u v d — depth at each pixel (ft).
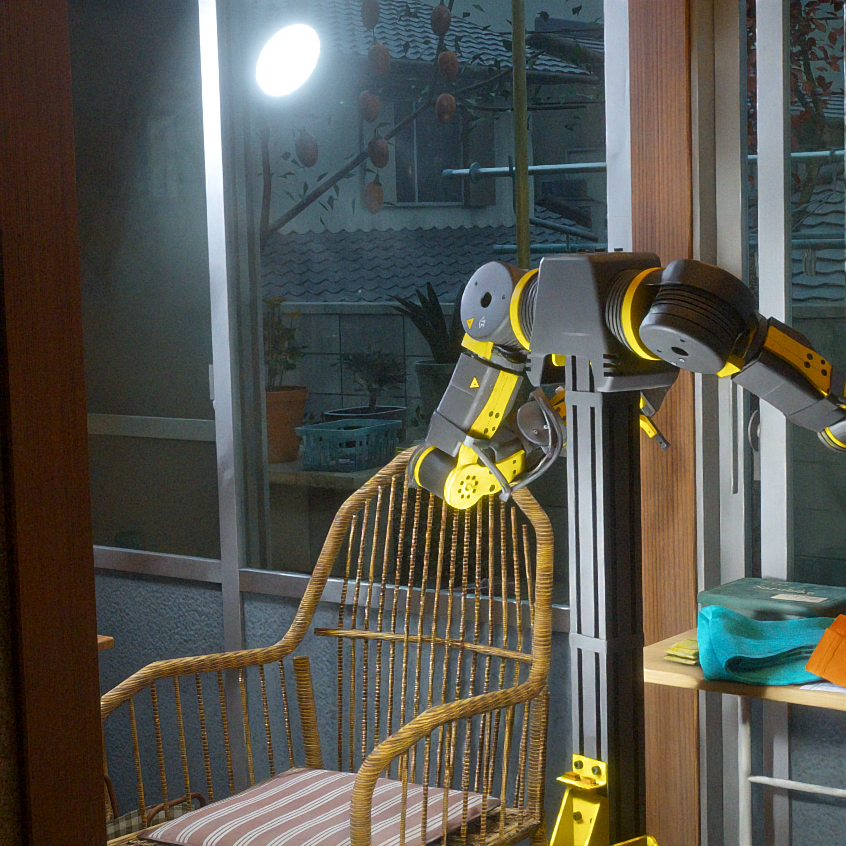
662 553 9.429
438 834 9.062
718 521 9.431
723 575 9.450
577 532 7.248
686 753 9.463
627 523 7.173
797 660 7.725
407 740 8.369
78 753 6.131
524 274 7.436
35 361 5.917
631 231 9.359
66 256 6.001
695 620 9.364
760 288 9.034
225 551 11.374
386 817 9.196
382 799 9.470
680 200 9.164
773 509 9.112
